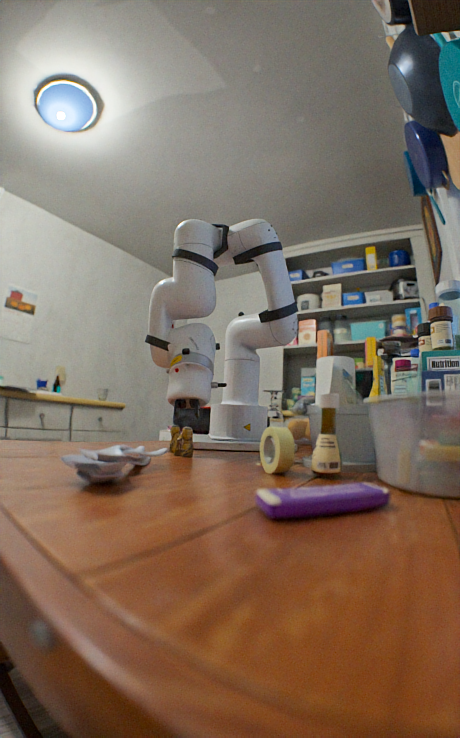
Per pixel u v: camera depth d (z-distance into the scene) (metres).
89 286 2.455
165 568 0.104
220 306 3.425
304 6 0.662
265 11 0.698
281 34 0.807
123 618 0.069
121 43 0.791
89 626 0.060
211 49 0.885
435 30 0.211
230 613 0.078
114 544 0.118
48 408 1.571
